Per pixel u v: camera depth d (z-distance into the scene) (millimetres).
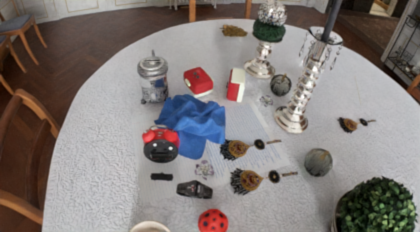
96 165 585
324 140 704
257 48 879
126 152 627
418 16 1907
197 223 503
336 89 905
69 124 678
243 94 837
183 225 497
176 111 692
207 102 795
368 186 408
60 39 2507
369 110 826
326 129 739
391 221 329
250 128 723
